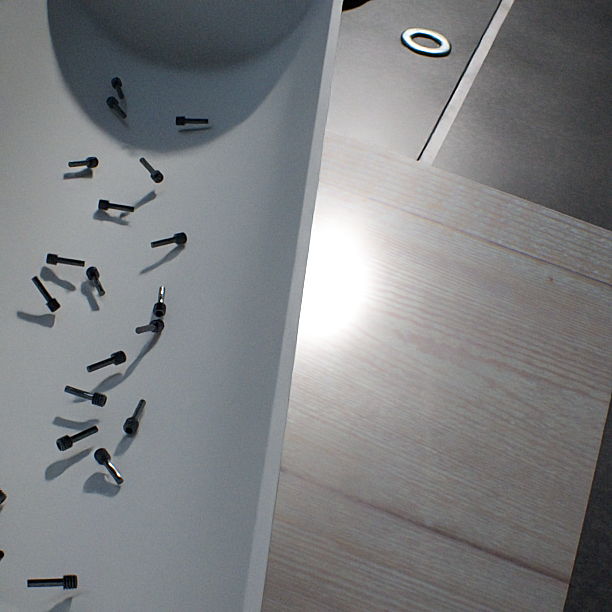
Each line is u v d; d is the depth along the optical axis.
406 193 0.495
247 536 0.274
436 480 0.381
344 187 0.490
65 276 0.411
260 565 0.264
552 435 0.406
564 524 0.377
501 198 0.507
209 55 0.527
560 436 0.407
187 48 0.526
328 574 0.346
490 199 0.504
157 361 0.381
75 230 0.430
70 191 0.443
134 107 0.496
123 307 0.405
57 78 0.476
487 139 0.543
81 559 0.324
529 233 0.492
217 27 0.519
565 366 0.434
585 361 0.438
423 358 0.423
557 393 0.423
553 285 0.469
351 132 0.525
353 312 0.434
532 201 0.512
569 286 0.470
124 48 0.523
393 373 0.414
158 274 0.417
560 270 0.477
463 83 0.582
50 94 0.467
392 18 0.613
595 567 0.369
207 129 0.486
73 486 0.345
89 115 0.478
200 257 0.417
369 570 0.350
